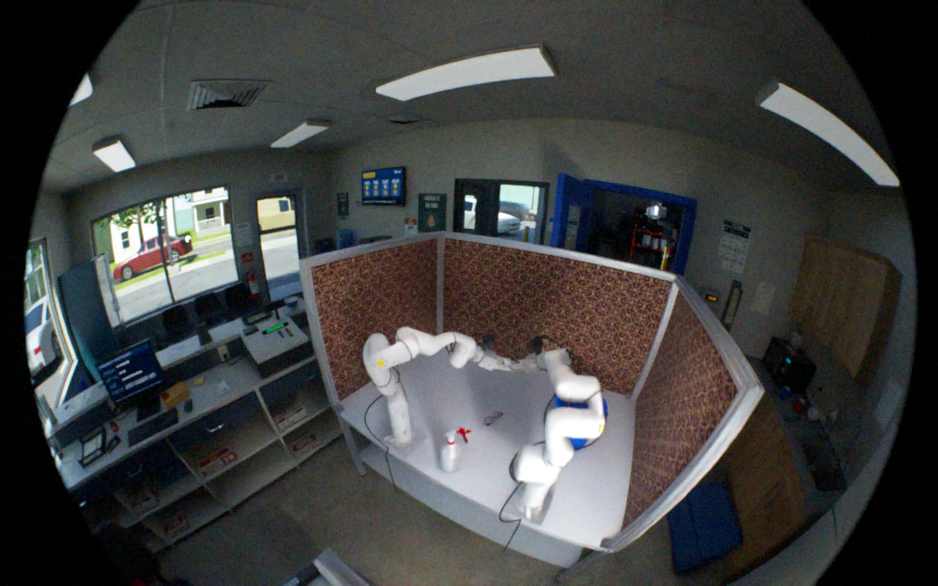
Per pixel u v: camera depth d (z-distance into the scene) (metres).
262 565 0.755
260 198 3.187
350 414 1.345
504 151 2.459
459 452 1.048
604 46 0.785
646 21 0.495
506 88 1.540
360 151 3.497
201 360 1.183
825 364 0.793
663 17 0.423
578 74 1.149
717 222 1.615
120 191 1.066
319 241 4.102
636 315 1.417
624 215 13.434
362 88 1.478
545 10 0.618
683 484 0.466
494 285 1.853
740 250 1.546
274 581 0.689
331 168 3.981
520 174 2.458
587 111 1.744
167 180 1.706
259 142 2.367
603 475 1.030
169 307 2.154
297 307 1.876
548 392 1.636
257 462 1.435
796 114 0.368
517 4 0.605
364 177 3.494
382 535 1.240
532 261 1.661
